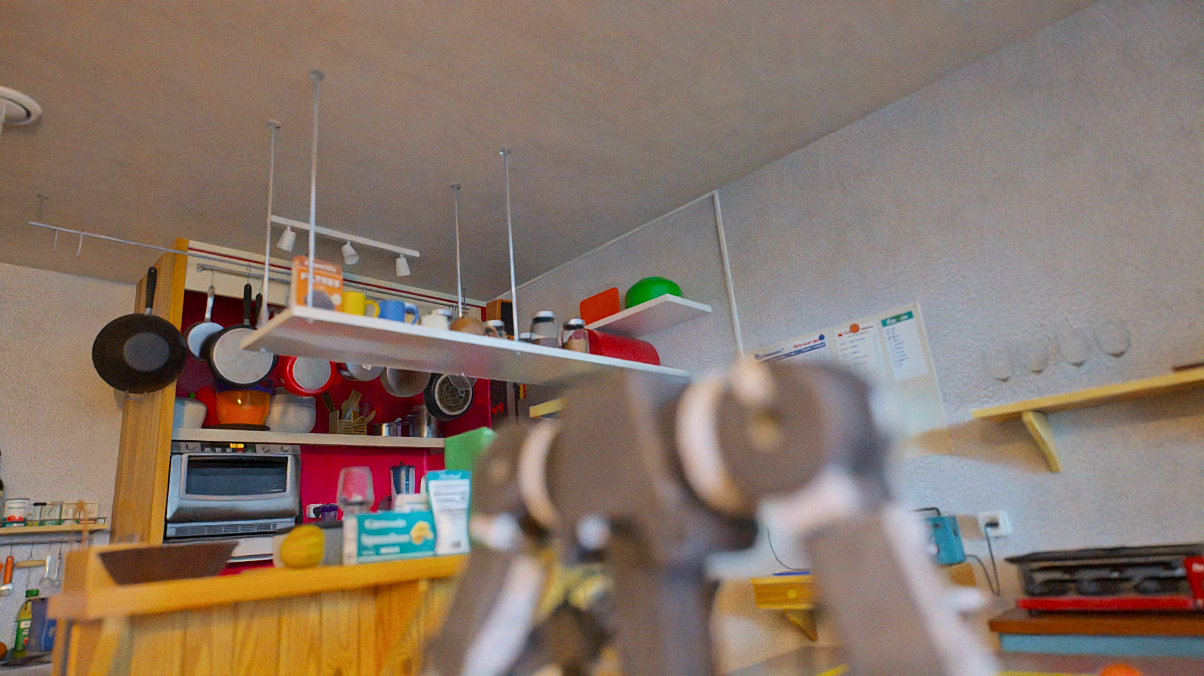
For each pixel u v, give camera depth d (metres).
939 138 2.262
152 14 1.714
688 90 2.214
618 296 2.986
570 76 2.092
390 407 3.999
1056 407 1.812
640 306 2.700
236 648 1.529
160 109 2.059
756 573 2.497
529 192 2.751
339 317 1.798
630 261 3.167
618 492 0.536
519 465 0.646
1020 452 1.973
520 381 2.627
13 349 2.850
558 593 2.198
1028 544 1.927
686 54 2.047
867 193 2.409
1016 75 2.125
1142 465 1.778
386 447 3.901
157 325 2.567
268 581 1.373
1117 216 1.892
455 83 2.073
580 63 2.040
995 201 2.115
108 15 1.704
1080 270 1.934
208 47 1.838
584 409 0.577
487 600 0.627
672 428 0.516
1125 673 0.958
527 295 3.663
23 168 2.277
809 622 0.524
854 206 2.436
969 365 2.100
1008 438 1.999
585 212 2.963
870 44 2.082
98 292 3.119
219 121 2.139
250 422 3.161
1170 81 1.853
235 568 3.212
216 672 1.491
